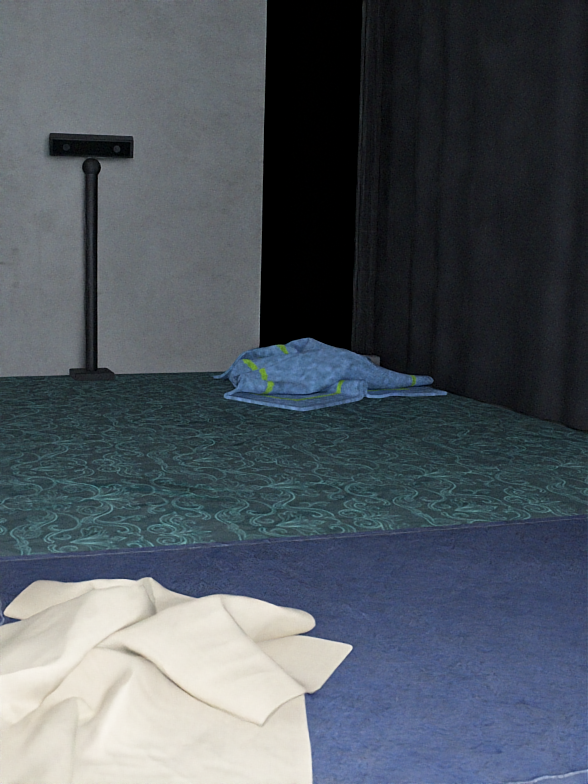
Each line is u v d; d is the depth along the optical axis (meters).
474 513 0.812
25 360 2.180
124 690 0.426
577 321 1.206
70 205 2.168
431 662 0.508
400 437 1.127
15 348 2.167
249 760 0.403
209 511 0.798
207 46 2.234
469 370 1.430
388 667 0.501
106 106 2.166
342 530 0.755
